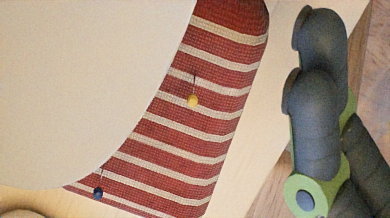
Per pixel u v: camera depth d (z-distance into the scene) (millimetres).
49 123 279
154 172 315
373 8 1156
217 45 286
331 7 317
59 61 278
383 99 1228
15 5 288
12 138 284
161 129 305
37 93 281
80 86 274
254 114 344
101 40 270
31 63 284
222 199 367
